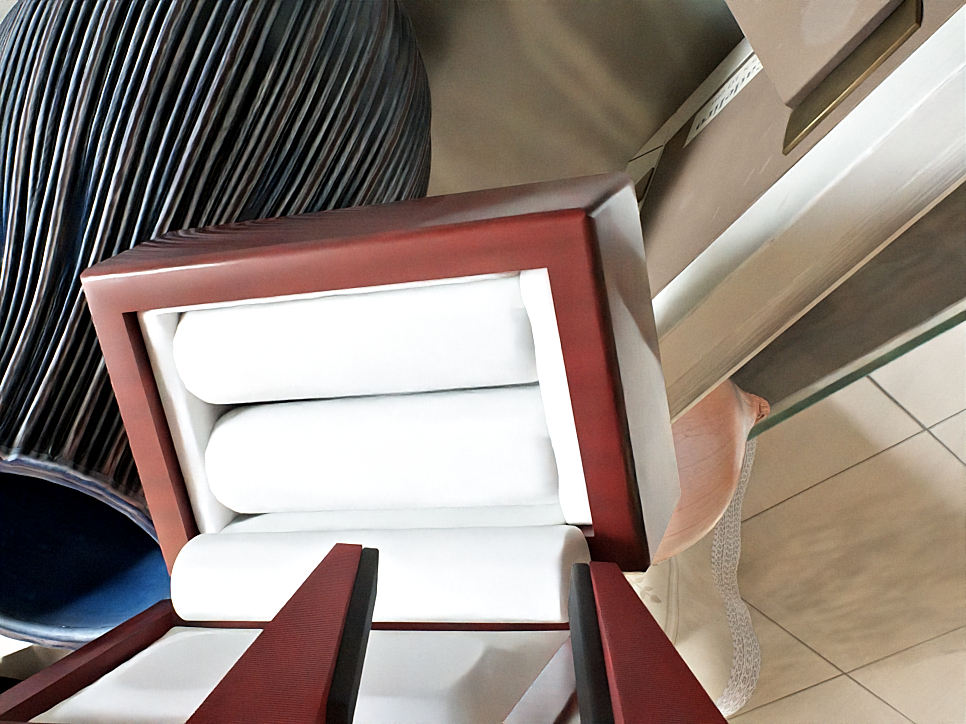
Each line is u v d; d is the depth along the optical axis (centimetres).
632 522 15.7
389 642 15.1
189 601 17.2
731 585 127.8
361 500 17.2
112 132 23.9
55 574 24.8
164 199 23.6
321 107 26.1
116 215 23.2
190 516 18.3
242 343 16.8
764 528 170.6
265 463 17.4
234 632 16.3
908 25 20.4
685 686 11.3
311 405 17.7
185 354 17.2
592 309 14.8
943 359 145.3
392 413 16.9
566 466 15.9
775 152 22.9
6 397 21.0
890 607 180.9
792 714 204.4
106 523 26.0
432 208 16.4
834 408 152.7
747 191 22.9
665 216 27.4
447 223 15.2
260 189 24.6
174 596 17.3
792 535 171.1
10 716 14.7
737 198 23.2
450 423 16.5
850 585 178.0
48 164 23.8
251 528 18.0
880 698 198.8
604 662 12.1
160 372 17.5
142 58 24.8
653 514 16.2
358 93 27.1
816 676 195.7
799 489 164.1
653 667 11.6
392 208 17.1
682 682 11.4
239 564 17.0
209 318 17.2
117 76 24.6
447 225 15.2
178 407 17.7
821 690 198.4
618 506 15.6
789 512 167.7
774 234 19.9
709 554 127.5
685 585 119.5
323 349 16.4
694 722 10.7
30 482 26.0
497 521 16.6
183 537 18.2
